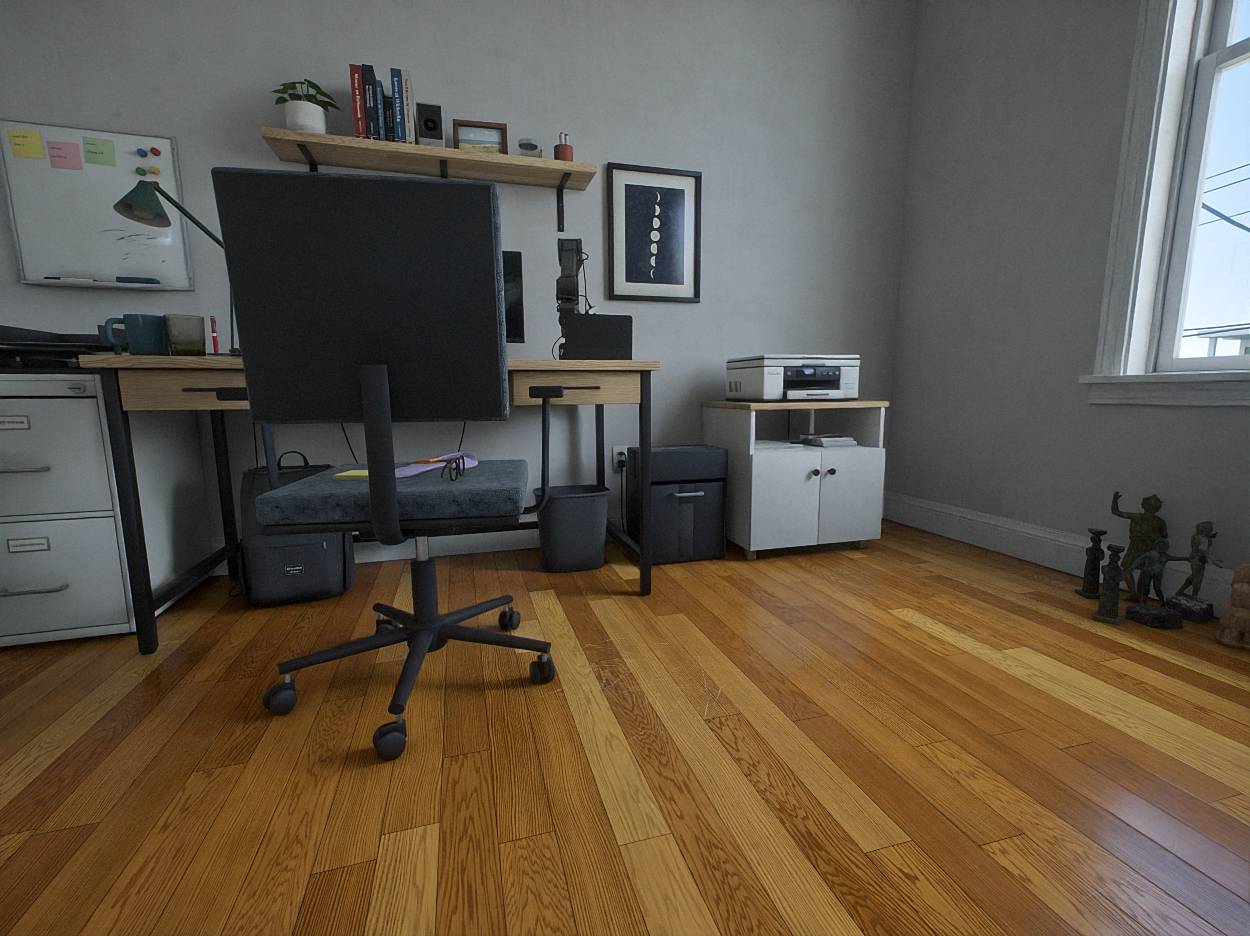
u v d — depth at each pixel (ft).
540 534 6.826
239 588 6.359
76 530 4.871
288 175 2.909
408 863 2.649
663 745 3.489
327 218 2.978
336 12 6.420
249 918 2.396
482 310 3.197
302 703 4.006
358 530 3.455
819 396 7.171
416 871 2.605
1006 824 2.864
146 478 5.380
